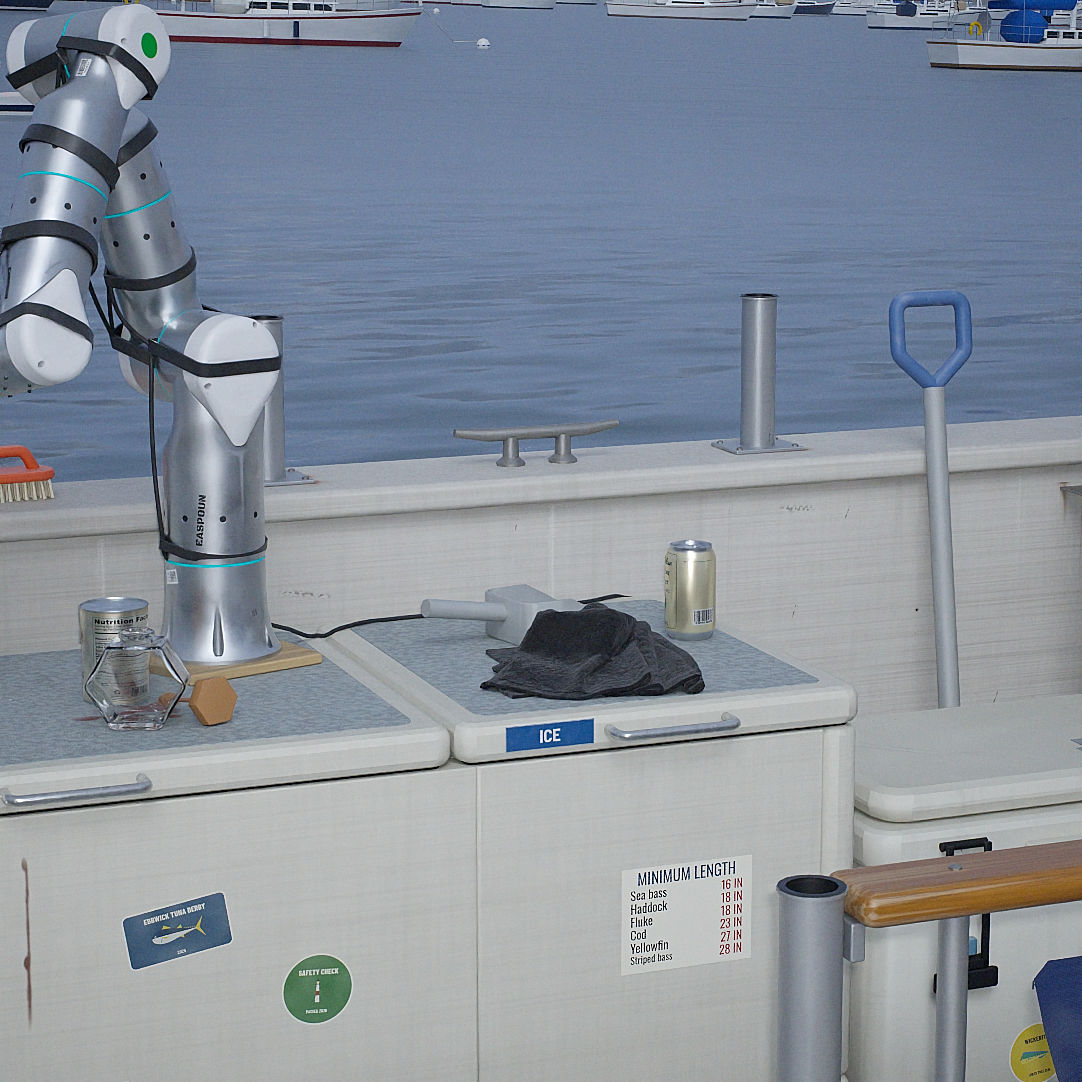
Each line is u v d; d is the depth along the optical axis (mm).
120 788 2978
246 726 3160
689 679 3295
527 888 3230
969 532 4168
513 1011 3252
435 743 3150
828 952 2166
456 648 3536
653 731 3202
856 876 2204
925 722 3790
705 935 3328
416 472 3901
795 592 4078
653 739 3253
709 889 3318
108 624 3231
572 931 3261
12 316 3060
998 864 2234
